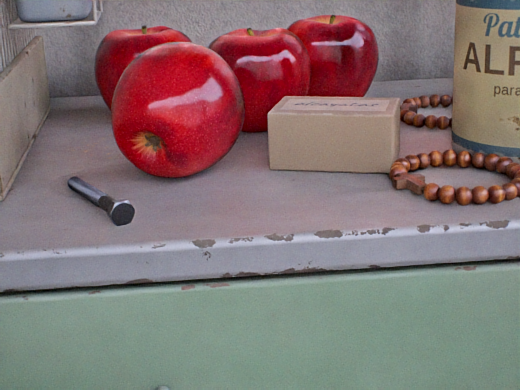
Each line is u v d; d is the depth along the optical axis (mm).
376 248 436
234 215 460
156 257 428
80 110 721
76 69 777
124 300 438
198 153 497
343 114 515
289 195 489
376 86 773
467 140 537
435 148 572
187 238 431
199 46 511
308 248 433
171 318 443
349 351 457
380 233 435
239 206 474
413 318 454
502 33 501
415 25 791
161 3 766
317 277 444
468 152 525
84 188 490
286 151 530
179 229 443
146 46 626
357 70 661
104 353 446
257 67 592
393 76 804
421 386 467
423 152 564
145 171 514
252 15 776
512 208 456
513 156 518
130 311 440
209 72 497
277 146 530
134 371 450
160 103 484
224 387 457
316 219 450
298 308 447
